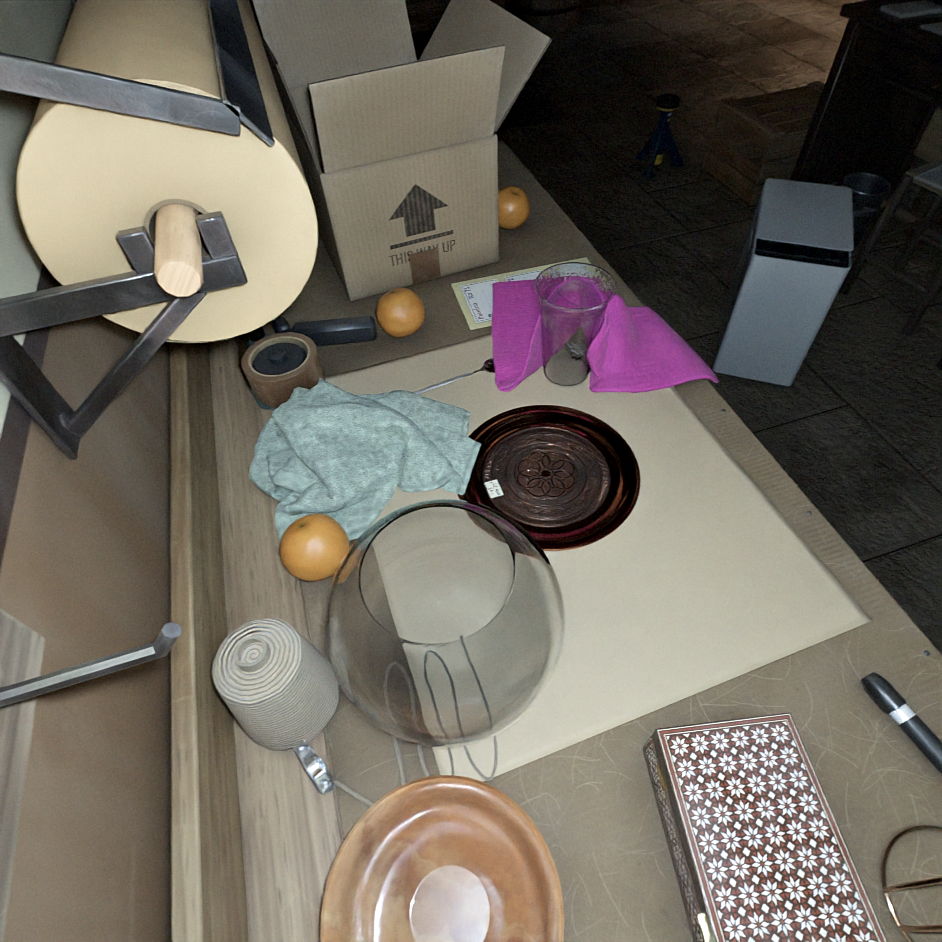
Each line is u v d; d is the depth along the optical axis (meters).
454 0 0.988
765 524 0.658
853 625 0.582
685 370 0.807
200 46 0.381
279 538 0.672
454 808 0.466
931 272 2.342
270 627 0.489
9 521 0.345
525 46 0.822
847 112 2.207
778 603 0.600
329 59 1.003
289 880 0.474
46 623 0.353
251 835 0.495
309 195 0.388
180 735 0.460
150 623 0.491
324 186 0.809
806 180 2.381
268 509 0.704
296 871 0.478
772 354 1.906
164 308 0.388
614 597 0.612
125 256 0.380
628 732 0.531
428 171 0.848
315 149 1.084
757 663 0.563
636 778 0.508
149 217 0.367
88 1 0.445
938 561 1.564
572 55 4.038
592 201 2.811
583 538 0.649
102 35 0.370
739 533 0.652
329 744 0.536
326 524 0.611
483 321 0.903
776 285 1.735
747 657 0.567
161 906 0.390
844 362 2.049
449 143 0.829
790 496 0.680
